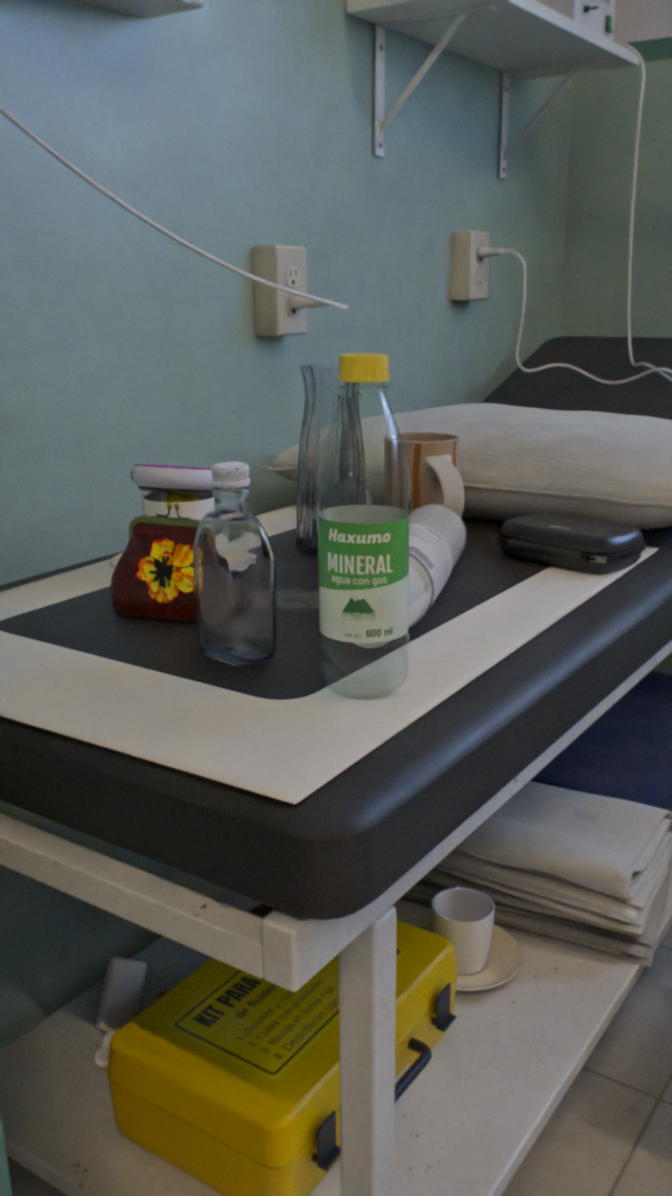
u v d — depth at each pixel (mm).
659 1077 1415
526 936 1349
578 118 2194
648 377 1850
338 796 616
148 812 664
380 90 1603
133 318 1264
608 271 2237
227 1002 1059
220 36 1312
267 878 617
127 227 1234
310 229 1524
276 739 687
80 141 1158
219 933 647
